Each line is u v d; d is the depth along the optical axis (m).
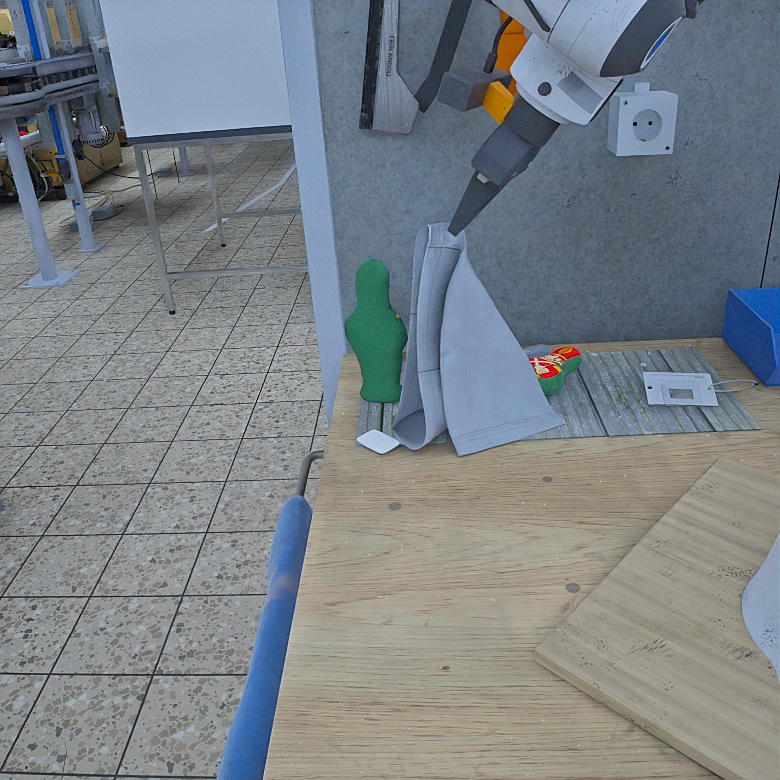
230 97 3.043
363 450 0.794
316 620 0.577
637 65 0.519
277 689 0.630
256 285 3.853
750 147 0.910
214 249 4.508
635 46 0.499
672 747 0.455
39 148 4.436
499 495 0.706
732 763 0.426
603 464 0.740
